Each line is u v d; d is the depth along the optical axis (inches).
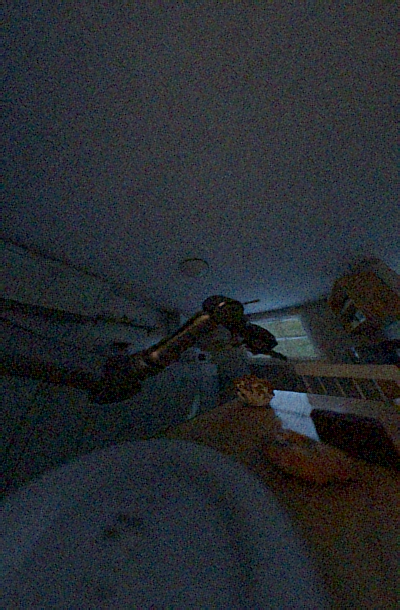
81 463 5.78
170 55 18.06
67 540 3.61
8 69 19.04
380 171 28.66
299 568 2.87
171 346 11.89
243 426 10.56
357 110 21.82
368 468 6.42
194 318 11.62
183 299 87.51
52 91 20.56
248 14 15.90
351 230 41.32
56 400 34.00
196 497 4.81
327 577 3.12
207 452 6.56
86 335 63.45
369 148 25.64
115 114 22.41
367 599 2.83
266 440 7.18
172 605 2.66
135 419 46.38
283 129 23.66
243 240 45.09
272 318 102.96
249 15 15.94
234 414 13.03
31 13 15.96
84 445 35.10
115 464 5.94
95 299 59.74
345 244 46.16
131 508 4.42
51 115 22.57
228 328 13.30
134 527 3.91
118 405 43.96
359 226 40.10
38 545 3.51
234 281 67.69
